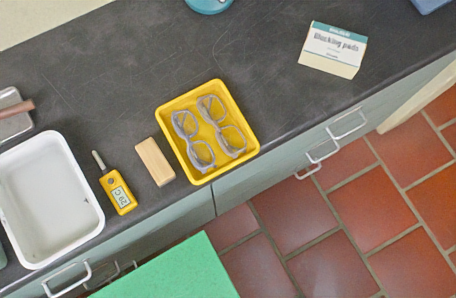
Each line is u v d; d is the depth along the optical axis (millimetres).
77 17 818
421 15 830
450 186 1561
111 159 744
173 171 714
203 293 757
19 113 739
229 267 1473
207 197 950
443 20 827
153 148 721
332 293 1455
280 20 823
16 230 674
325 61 761
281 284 1460
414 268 1482
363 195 1548
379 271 1477
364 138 1608
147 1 830
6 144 748
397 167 1578
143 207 722
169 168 712
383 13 830
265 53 804
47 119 762
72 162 692
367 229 1515
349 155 1588
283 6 831
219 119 745
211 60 798
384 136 1610
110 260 1039
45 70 787
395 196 1549
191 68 793
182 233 1341
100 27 813
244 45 808
